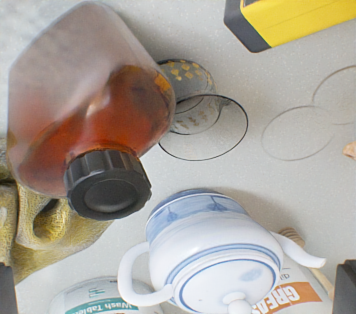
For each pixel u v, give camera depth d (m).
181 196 0.461
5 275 0.132
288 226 0.554
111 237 0.505
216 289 0.394
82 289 0.522
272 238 0.420
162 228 0.437
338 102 0.463
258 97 0.440
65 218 0.431
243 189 0.504
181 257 0.398
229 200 0.462
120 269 0.423
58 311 0.513
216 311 0.413
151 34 0.382
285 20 0.343
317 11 0.334
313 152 0.494
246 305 0.388
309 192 0.528
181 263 0.399
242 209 0.460
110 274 0.538
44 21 0.358
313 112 0.464
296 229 0.560
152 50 0.390
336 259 0.612
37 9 0.352
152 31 0.381
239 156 0.476
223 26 0.391
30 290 0.526
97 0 0.358
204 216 0.424
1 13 0.349
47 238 0.423
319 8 0.331
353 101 0.466
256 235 0.408
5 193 0.392
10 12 0.349
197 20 0.384
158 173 0.467
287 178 0.508
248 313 0.386
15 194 0.401
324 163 0.507
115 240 0.508
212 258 0.393
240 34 0.359
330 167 0.512
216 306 0.407
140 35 0.381
